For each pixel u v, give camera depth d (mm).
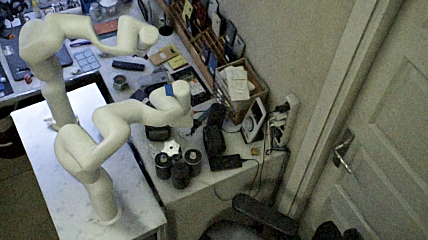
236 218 2623
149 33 1779
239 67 2247
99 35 2618
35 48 1741
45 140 2254
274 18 1950
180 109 1733
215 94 2387
